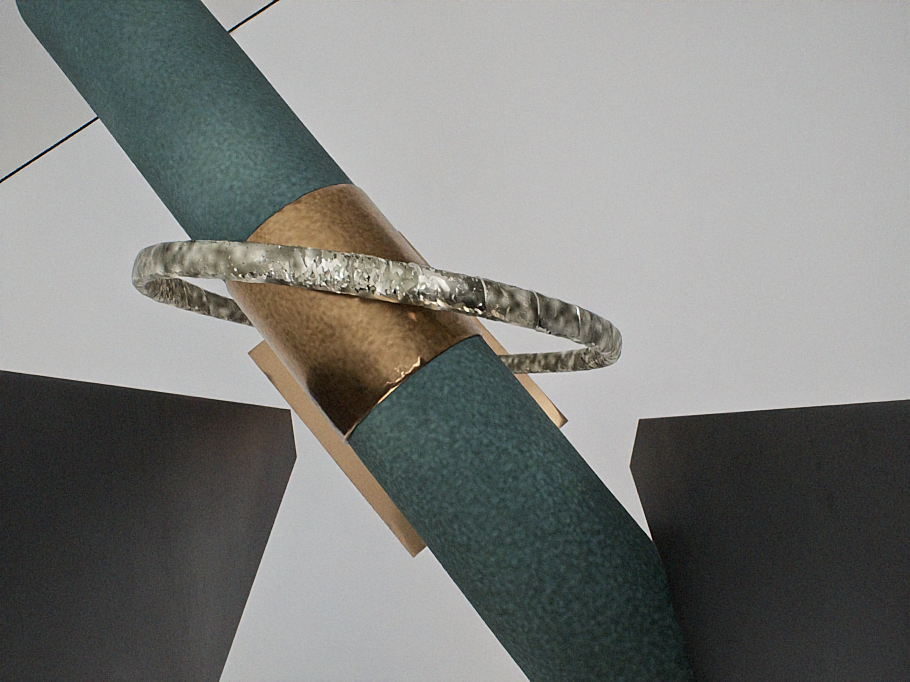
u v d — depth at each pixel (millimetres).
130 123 112
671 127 369
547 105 373
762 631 68
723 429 79
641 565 97
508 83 376
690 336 351
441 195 367
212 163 107
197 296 162
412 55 381
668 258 358
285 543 341
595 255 359
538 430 102
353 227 107
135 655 62
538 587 94
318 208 106
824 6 377
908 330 348
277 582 339
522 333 354
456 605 334
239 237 106
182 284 155
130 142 114
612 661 92
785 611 63
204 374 356
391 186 369
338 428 107
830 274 354
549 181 367
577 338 115
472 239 363
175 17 114
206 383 355
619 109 372
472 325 110
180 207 112
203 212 109
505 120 373
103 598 56
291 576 339
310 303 103
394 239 111
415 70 379
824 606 57
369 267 99
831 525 56
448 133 373
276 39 385
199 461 76
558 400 348
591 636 93
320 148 117
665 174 365
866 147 364
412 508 102
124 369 358
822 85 370
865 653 51
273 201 105
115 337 361
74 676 52
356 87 379
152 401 64
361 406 101
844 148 364
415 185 369
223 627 85
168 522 68
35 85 338
